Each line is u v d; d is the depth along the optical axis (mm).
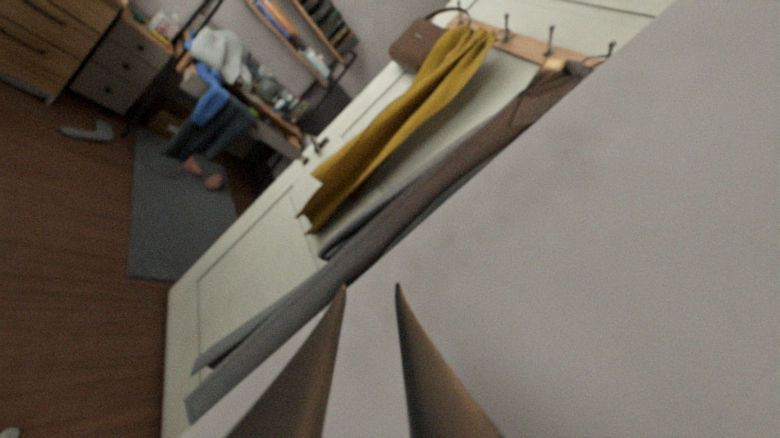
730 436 190
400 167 860
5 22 1298
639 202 258
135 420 936
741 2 273
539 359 254
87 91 1749
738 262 215
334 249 722
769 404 187
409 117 852
